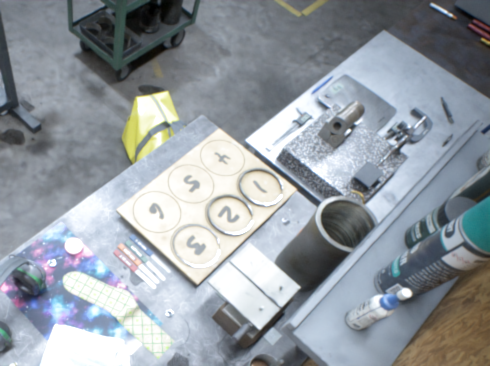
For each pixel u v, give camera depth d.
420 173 1.393
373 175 1.218
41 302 1.090
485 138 0.806
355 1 3.178
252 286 0.986
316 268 1.040
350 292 0.651
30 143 2.415
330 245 0.942
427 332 0.606
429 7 1.806
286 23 3.014
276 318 1.046
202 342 1.083
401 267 0.603
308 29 3.006
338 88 1.492
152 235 1.162
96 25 2.560
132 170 1.281
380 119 1.448
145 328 1.081
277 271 1.007
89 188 2.324
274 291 0.986
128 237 1.188
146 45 2.569
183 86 2.688
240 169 1.277
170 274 1.153
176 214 1.195
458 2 1.784
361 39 3.009
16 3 2.874
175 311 1.111
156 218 1.185
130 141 2.347
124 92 2.628
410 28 1.739
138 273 1.143
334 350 0.612
